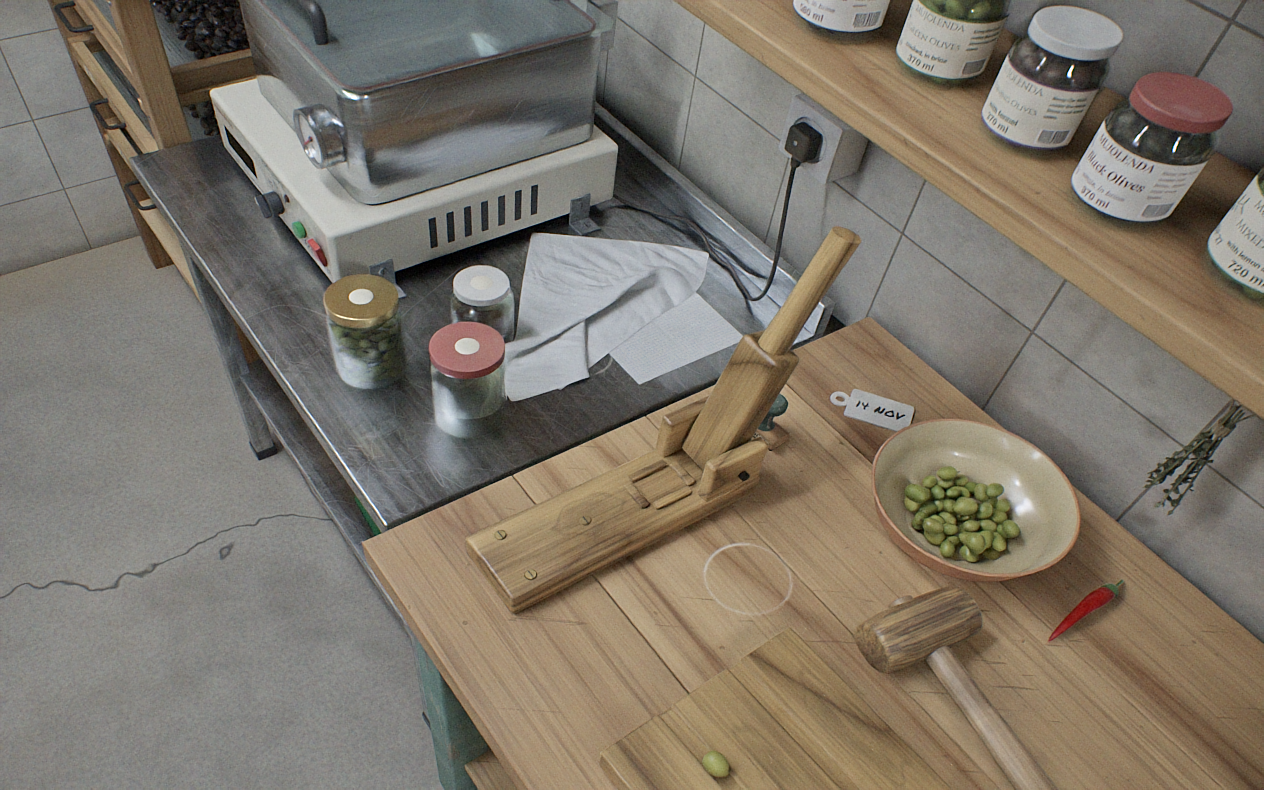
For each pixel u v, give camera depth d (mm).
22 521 1977
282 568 1954
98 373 2233
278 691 1794
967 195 825
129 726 1733
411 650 1865
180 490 2052
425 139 1257
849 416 1207
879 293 1309
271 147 1358
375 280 1192
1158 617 1061
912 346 1302
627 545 1032
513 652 978
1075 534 1037
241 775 1695
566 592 1025
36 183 2284
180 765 1698
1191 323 723
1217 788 944
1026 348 1149
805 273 925
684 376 1310
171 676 1797
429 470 1181
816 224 1349
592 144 1419
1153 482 986
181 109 1558
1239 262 726
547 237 1465
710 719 914
